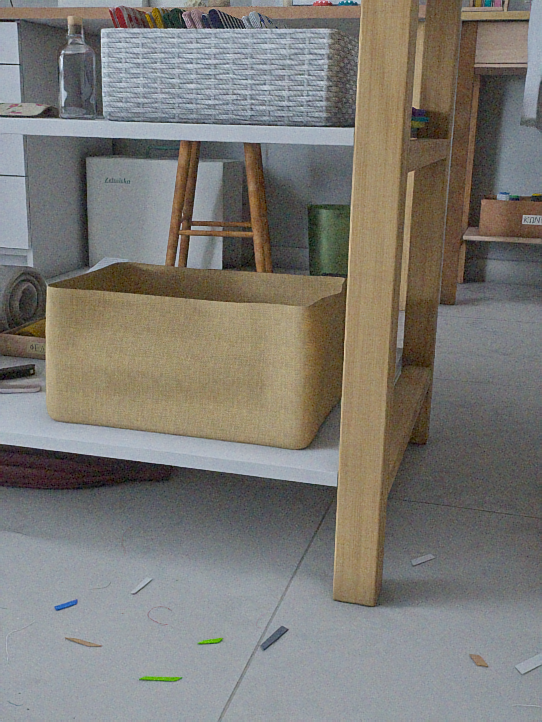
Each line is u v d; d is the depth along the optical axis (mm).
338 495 893
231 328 966
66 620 878
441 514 1135
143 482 1210
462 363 1852
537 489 1221
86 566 983
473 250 2813
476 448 1369
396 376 1747
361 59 785
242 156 2936
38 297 1424
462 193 2365
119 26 891
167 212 2774
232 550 1027
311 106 826
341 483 889
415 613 905
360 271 832
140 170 2764
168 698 765
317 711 753
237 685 785
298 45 816
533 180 2716
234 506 1143
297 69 822
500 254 2794
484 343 2025
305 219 2931
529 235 2513
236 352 960
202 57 842
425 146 967
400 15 768
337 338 1088
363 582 909
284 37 818
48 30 2567
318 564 999
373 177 807
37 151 2565
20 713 742
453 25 1218
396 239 816
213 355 965
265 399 954
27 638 847
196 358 966
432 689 786
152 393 985
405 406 1153
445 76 1237
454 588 956
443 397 1619
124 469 1212
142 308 984
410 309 1329
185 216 2618
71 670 800
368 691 781
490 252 2801
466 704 767
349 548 904
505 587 961
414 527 1097
